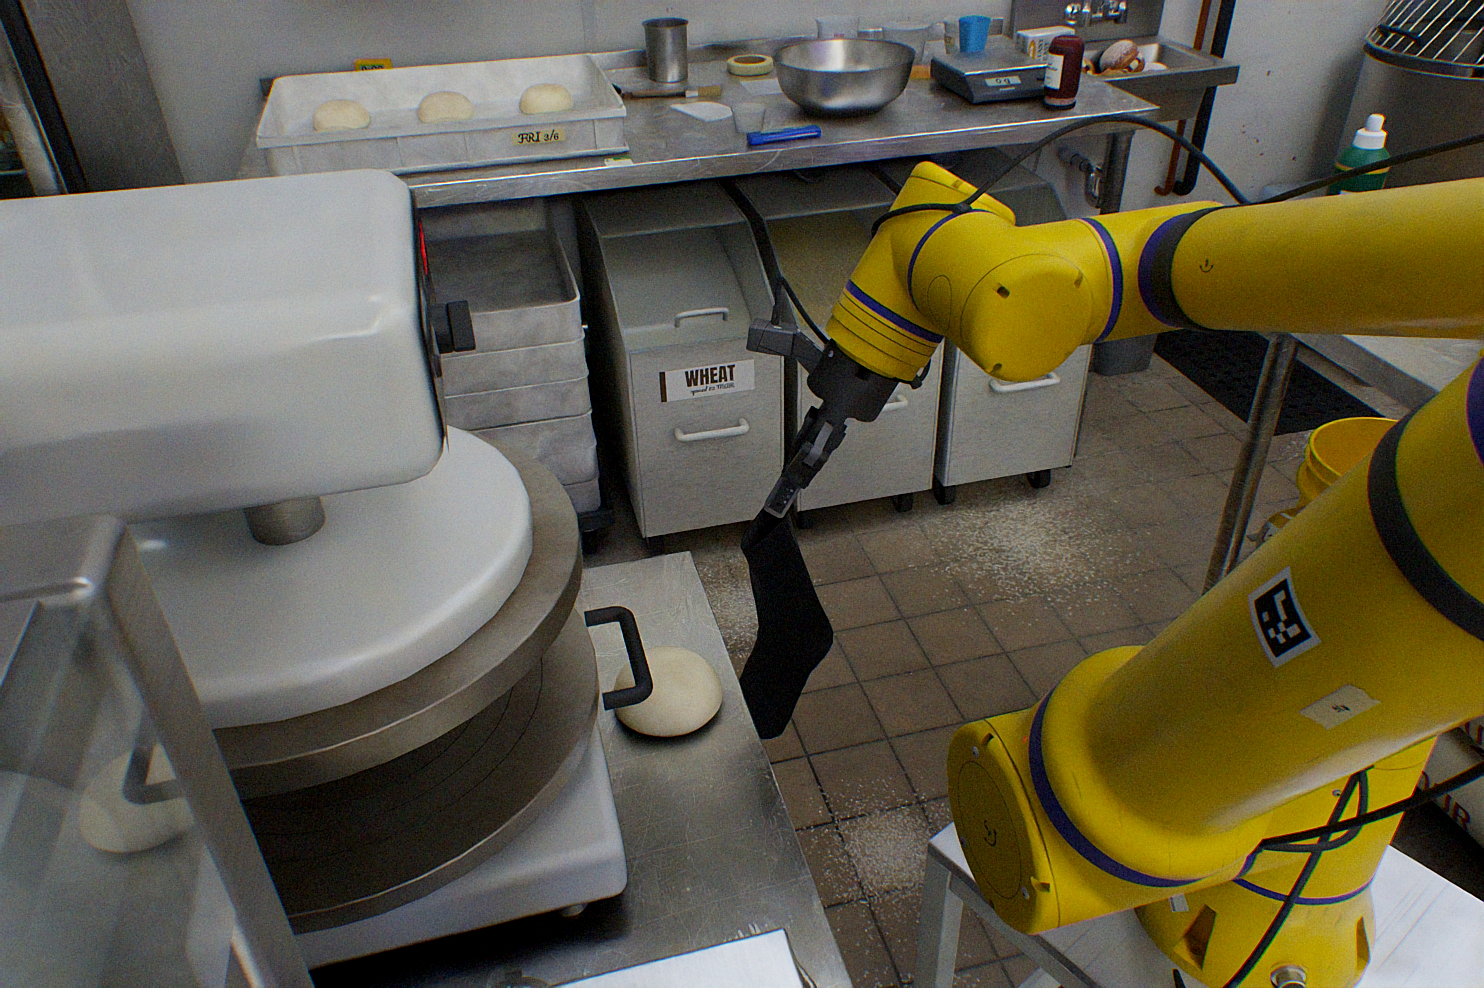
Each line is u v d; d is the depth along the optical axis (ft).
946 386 8.211
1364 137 4.963
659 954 3.051
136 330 2.148
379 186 2.799
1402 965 3.186
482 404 7.481
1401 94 9.591
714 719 3.775
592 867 3.006
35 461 2.190
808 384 3.345
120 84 7.415
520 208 8.974
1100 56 9.621
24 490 2.216
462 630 2.704
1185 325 2.708
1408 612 1.494
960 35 8.631
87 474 2.230
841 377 3.257
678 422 7.662
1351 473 1.626
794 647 3.851
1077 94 7.966
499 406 7.521
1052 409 8.440
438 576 2.750
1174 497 8.968
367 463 2.369
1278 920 2.529
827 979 2.978
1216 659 1.895
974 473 8.586
